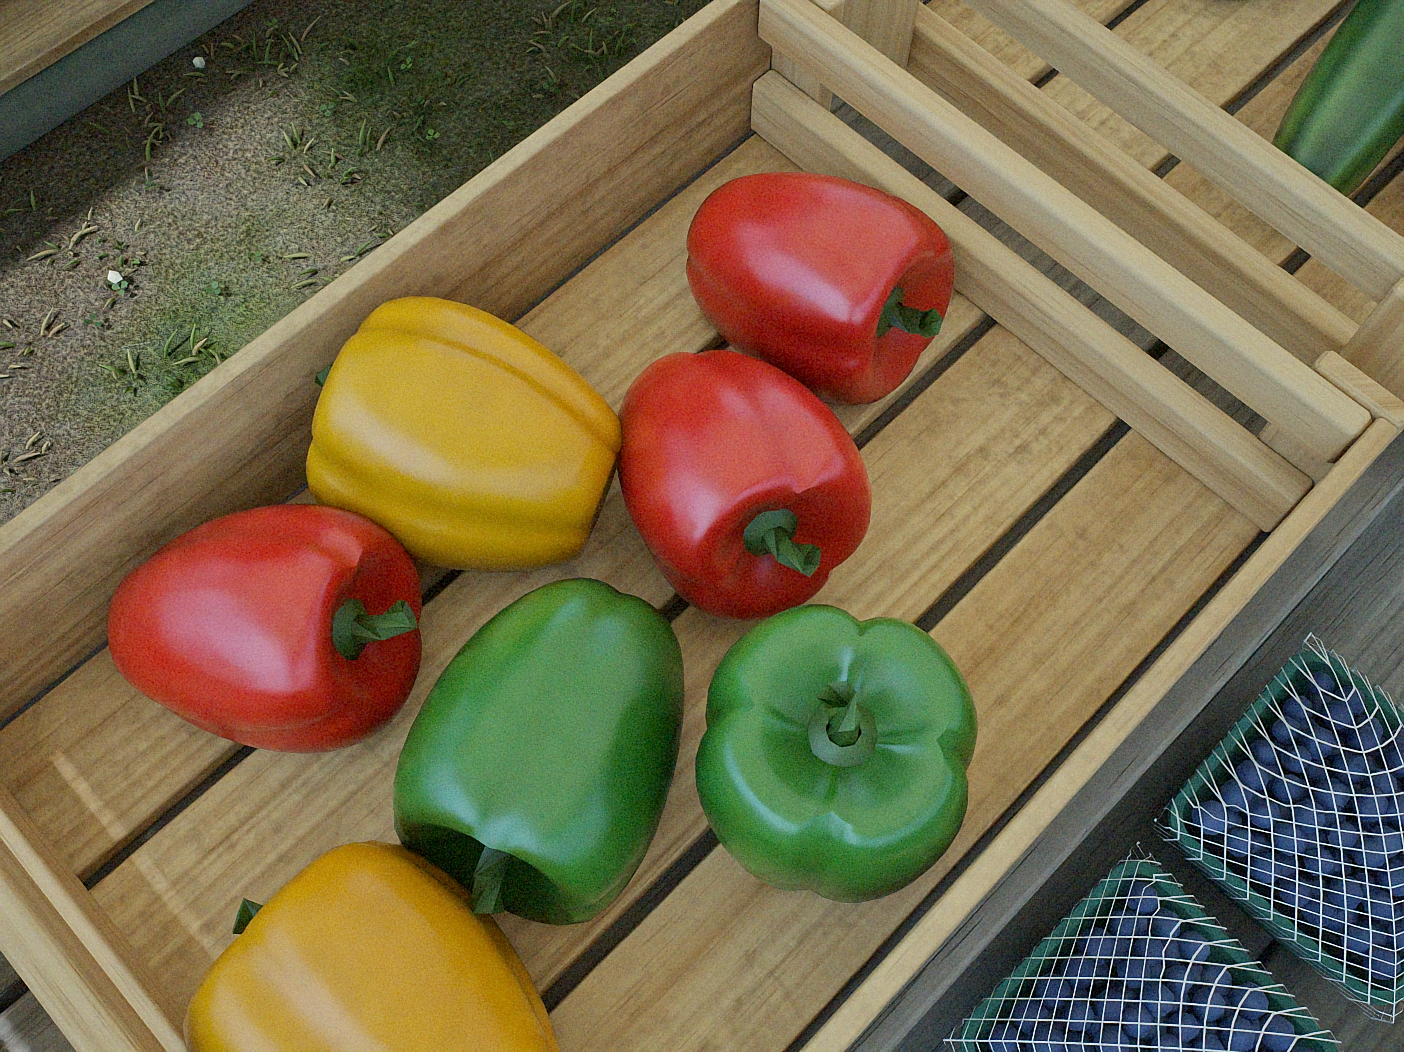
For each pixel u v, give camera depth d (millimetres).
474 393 430
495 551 448
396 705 441
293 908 365
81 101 1855
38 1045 433
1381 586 722
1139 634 486
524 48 1922
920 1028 627
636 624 420
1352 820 614
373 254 459
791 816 364
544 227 515
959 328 539
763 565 455
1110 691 477
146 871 448
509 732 386
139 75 1895
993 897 456
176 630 410
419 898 376
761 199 484
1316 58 600
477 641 414
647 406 453
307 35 1929
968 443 517
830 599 490
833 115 549
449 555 449
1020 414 523
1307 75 555
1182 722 483
